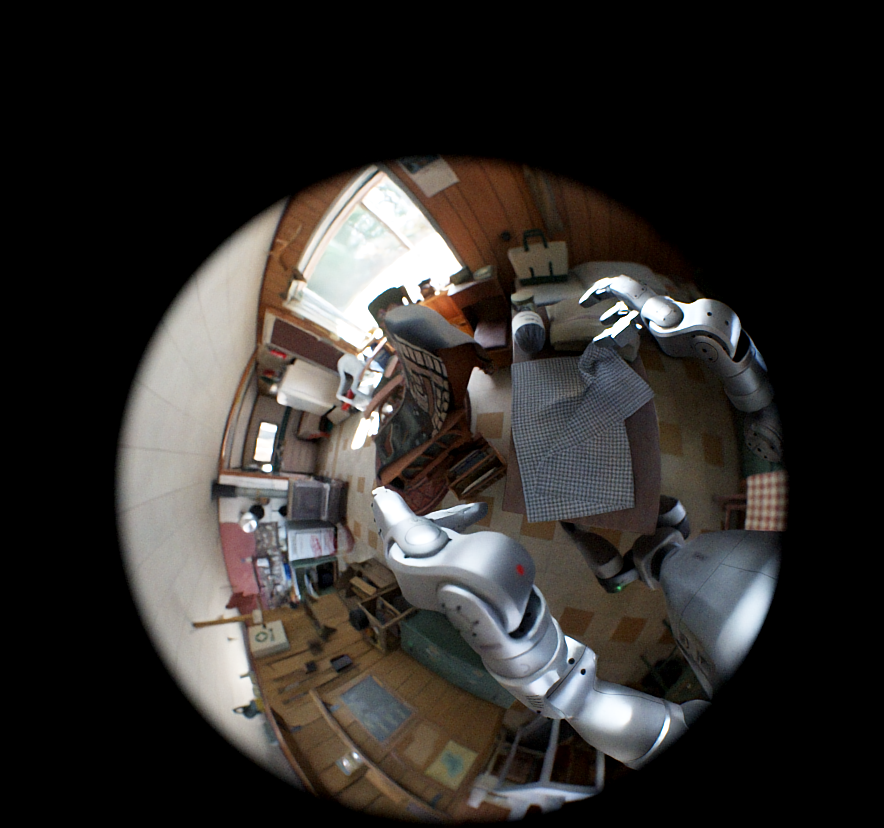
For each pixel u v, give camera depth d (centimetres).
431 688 66.4
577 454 26.6
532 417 31.5
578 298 19.5
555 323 24.3
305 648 65.1
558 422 28.6
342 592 145.8
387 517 15.0
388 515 15.2
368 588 136.1
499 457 84.2
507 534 108.7
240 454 210.3
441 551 9.9
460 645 85.7
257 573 156.4
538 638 6.2
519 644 5.9
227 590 91.5
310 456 366.8
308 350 150.8
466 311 96.6
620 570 25.5
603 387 21.8
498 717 44.1
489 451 119.6
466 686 66.7
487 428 121.3
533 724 53.5
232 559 119.9
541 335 25.0
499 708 50.8
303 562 209.6
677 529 17.2
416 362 47.8
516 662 6.0
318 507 210.9
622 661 46.3
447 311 116.2
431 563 8.8
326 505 211.4
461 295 75.0
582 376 23.6
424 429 73.9
